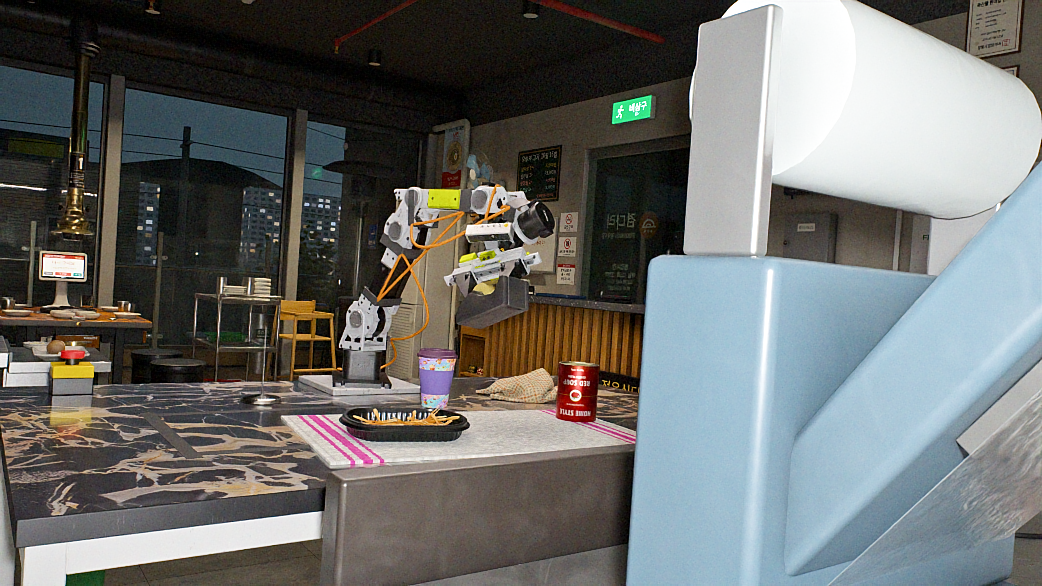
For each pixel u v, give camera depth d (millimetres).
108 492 884
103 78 5805
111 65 5724
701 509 404
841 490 367
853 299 415
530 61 5904
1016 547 933
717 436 397
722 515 392
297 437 1233
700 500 404
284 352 6588
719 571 392
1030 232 307
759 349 380
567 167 5701
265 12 5172
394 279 1744
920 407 339
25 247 7303
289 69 5984
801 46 414
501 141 6431
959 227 573
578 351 3192
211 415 1361
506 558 763
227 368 8193
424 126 7240
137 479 943
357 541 670
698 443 407
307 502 951
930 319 337
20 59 5475
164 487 918
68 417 1267
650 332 439
